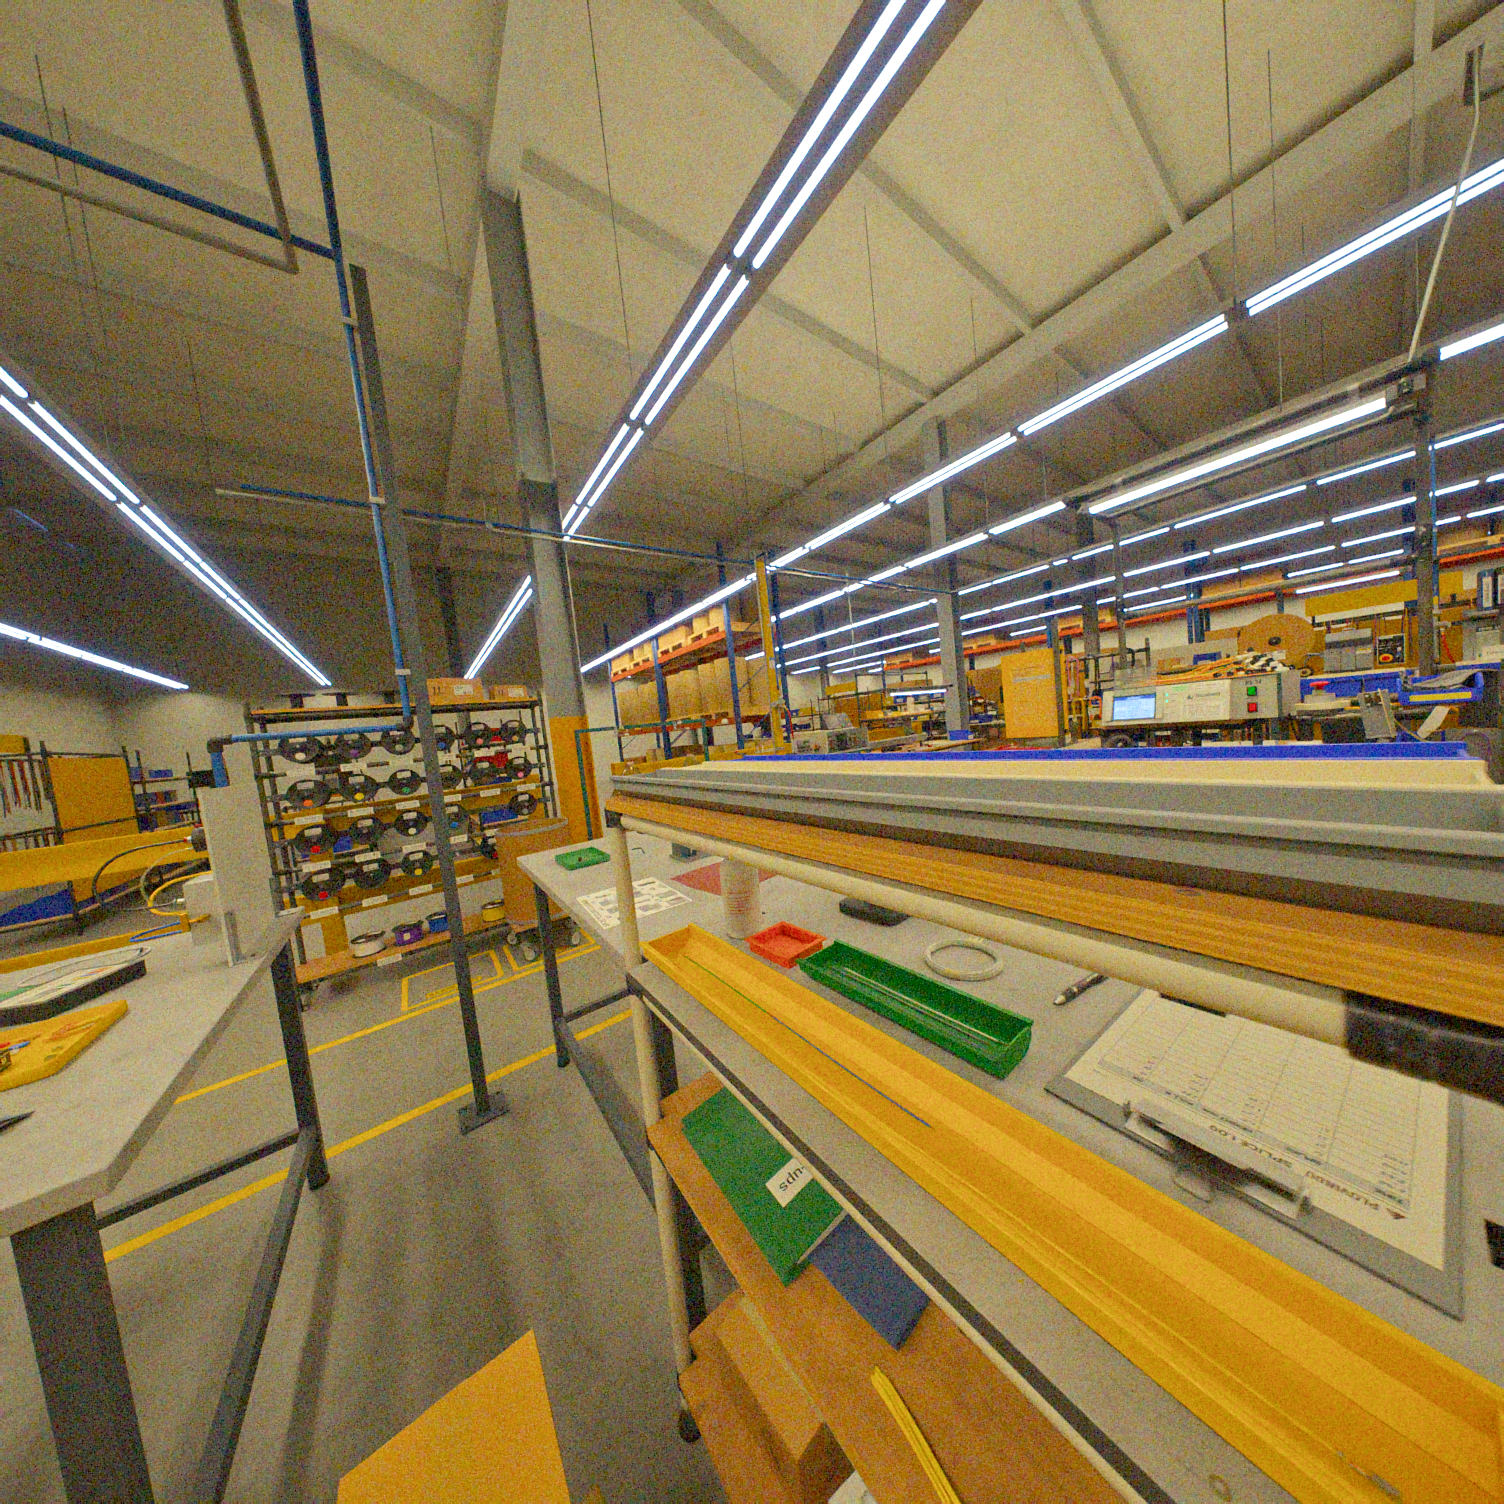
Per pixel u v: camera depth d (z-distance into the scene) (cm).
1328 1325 25.7
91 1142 56.5
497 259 367.2
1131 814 21.1
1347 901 17.3
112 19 293.5
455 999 247.6
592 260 470.9
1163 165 437.2
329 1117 172.9
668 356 255.2
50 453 279.5
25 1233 51.1
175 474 726.7
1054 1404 26.4
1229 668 188.1
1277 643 405.8
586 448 769.6
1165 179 440.6
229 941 105.6
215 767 130.2
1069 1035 52.9
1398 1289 28.7
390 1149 155.6
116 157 345.1
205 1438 91.6
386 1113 171.9
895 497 450.9
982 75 362.8
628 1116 158.9
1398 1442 22.9
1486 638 352.3
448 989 259.2
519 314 376.1
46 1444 93.1
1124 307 599.0
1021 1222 34.1
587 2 291.2
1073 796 30.1
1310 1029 17.3
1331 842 16.5
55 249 412.9
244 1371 85.2
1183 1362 23.8
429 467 776.0
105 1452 54.0
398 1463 55.2
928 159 414.6
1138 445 947.1
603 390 646.6
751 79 336.7
